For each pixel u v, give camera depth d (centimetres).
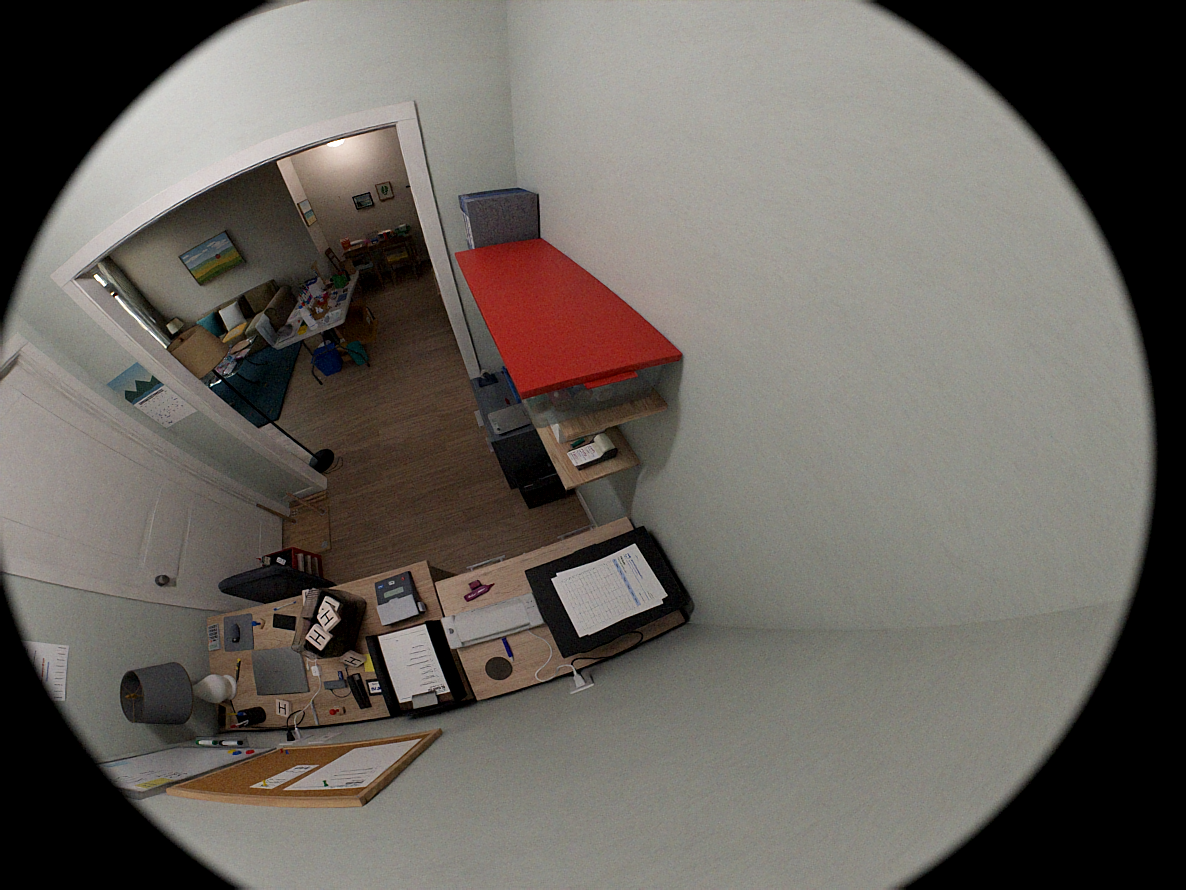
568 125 46.4
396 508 198.5
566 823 17.3
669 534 91.0
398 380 270.7
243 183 173.8
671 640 84.3
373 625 94.9
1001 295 9.3
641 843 12.3
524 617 90.8
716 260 37.0
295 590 95.0
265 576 81.0
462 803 23.5
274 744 48.1
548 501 201.2
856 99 9.2
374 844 13.6
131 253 134.3
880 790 7.4
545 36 29.5
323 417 244.9
